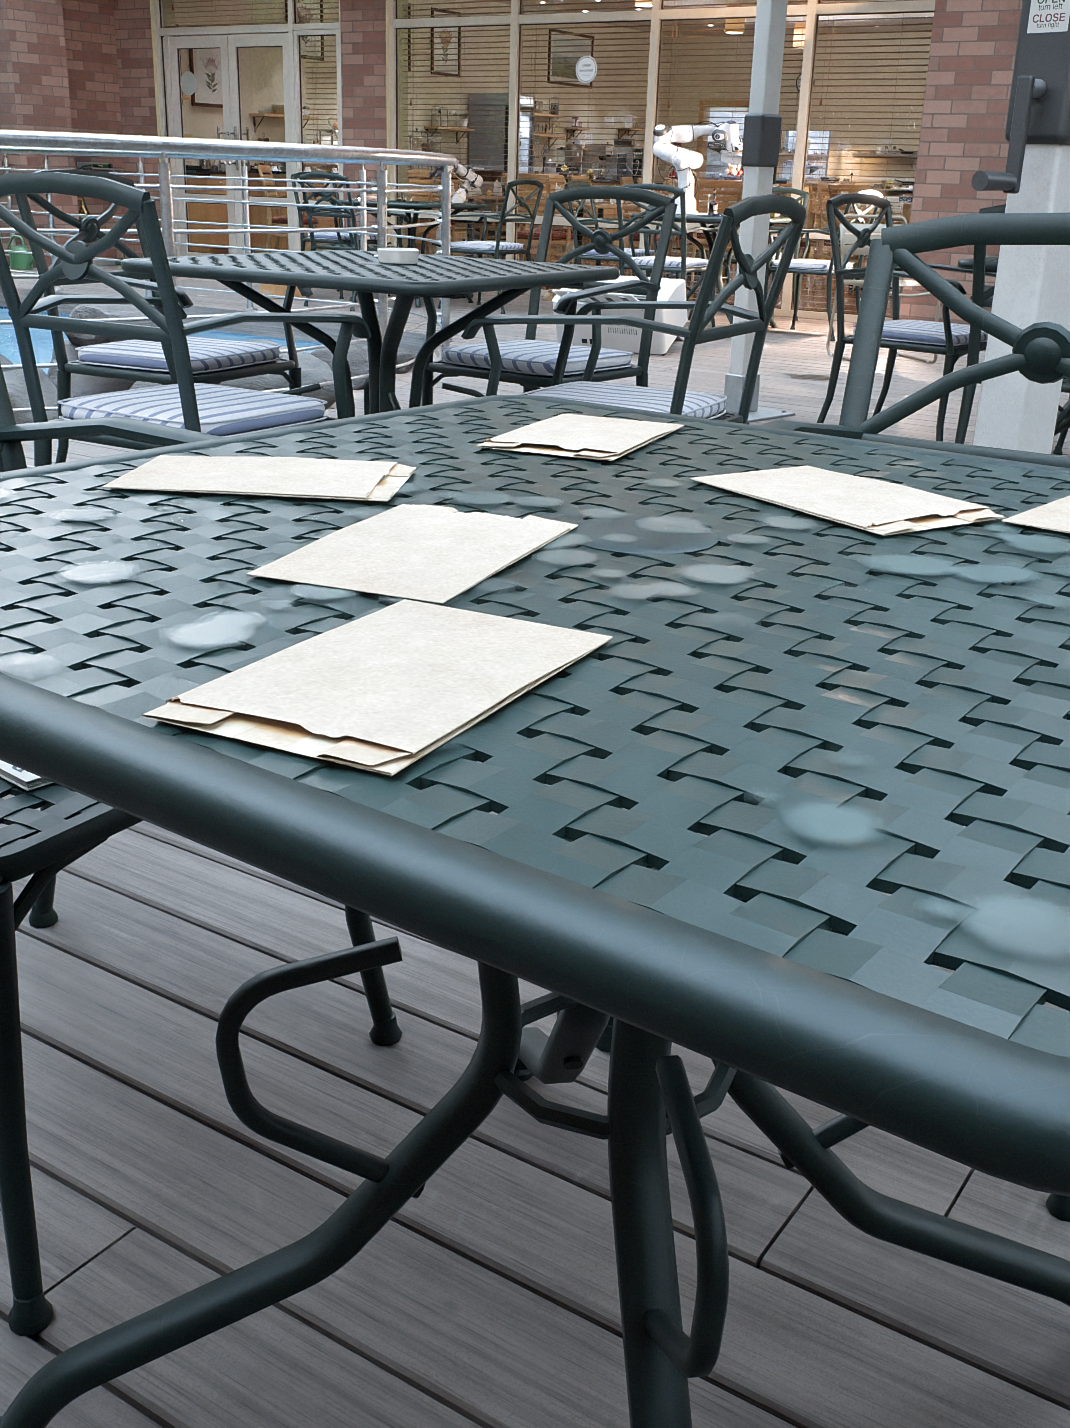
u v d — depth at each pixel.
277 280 3.105
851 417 1.790
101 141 4.802
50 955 1.794
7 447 1.606
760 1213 1.386
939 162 9.315
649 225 11.196
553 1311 1.257
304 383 6.134
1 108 12.755
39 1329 1.215
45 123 12.932
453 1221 1.362
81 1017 1.667
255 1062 1.594
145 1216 1.355
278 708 0.580
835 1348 1.228
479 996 1.735
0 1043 1.146
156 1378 1.174
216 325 2.692
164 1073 1.569
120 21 13.566
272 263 3.386
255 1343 1.212
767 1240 1.351
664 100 23.385
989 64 8.985
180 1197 1.381
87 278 3.661
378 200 5.942
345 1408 1.151
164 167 4.972
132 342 3.920
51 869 1.161
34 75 12.734
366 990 1.614
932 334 4.966
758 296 3.151
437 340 3.570
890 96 21.572
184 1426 1.131
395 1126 1.495
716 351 8.411
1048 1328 1.257
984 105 9.068
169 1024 1.659
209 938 1.846
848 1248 1.344
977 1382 1.198
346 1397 1.161
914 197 9.464
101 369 3.783
